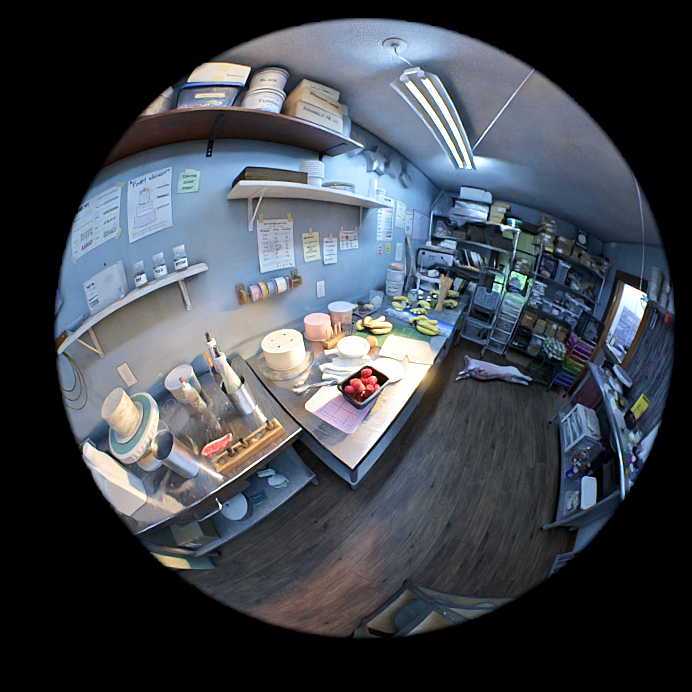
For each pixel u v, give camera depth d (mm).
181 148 200
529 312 1904
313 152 705
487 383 1911
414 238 2104
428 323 1103
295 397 656
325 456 956
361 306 1403
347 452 481
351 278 1437
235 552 313
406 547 560
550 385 1604
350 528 701
